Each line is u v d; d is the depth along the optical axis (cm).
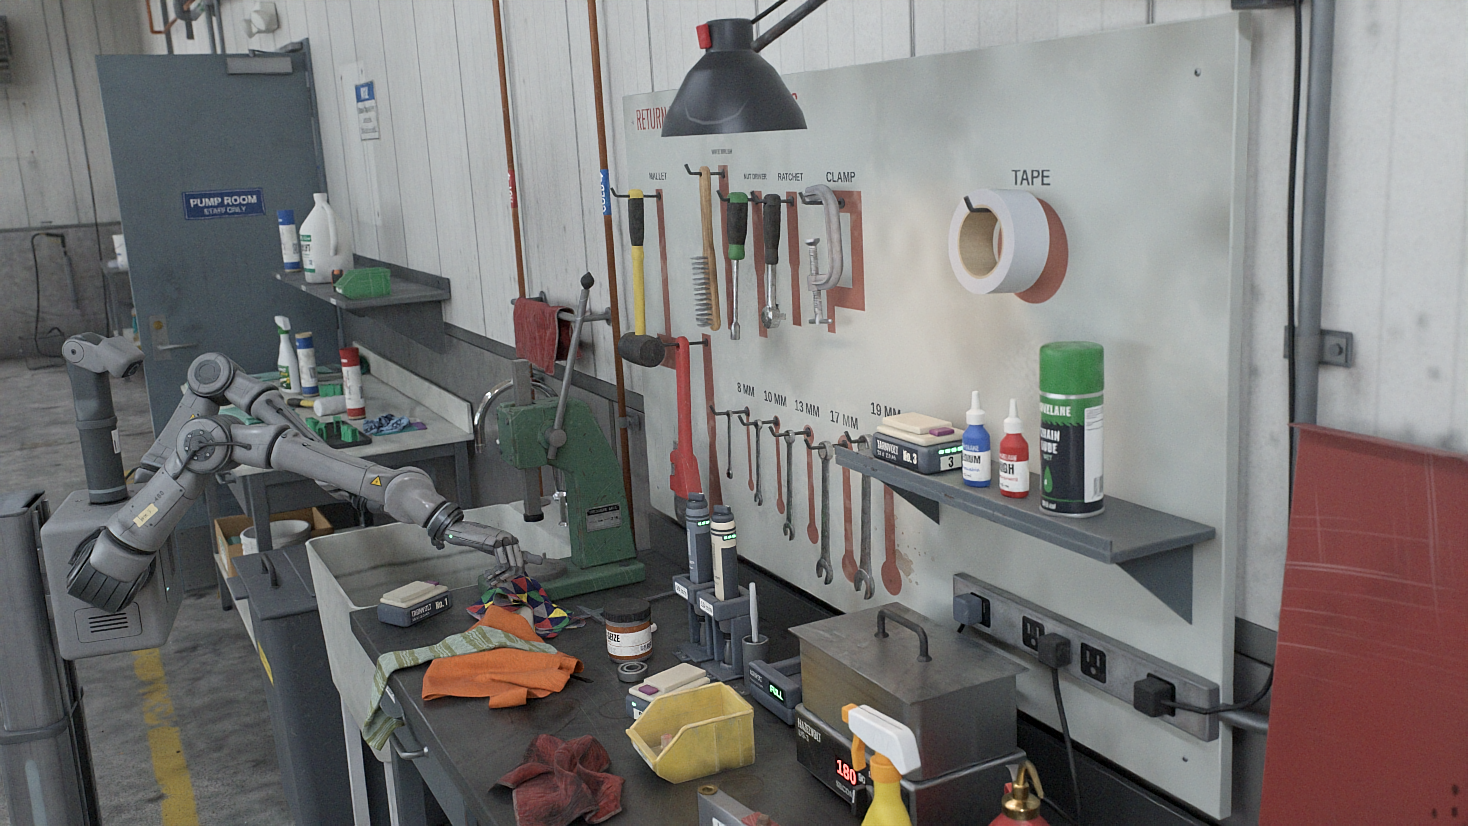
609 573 242.8
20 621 224.6
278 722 334.4
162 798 364.5
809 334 194.7
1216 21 120.5
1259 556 129.2
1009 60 146.4
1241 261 123.6
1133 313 134.9
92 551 219.0
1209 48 121.6
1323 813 116.2
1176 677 134.6
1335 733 114.7
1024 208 140.5
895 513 180.7
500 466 365.1
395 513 205.0
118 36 1234.7
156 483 210.4
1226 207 122.4
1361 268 114.7
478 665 206.0
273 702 336.8
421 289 395.5
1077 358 131.0
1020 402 153.1
